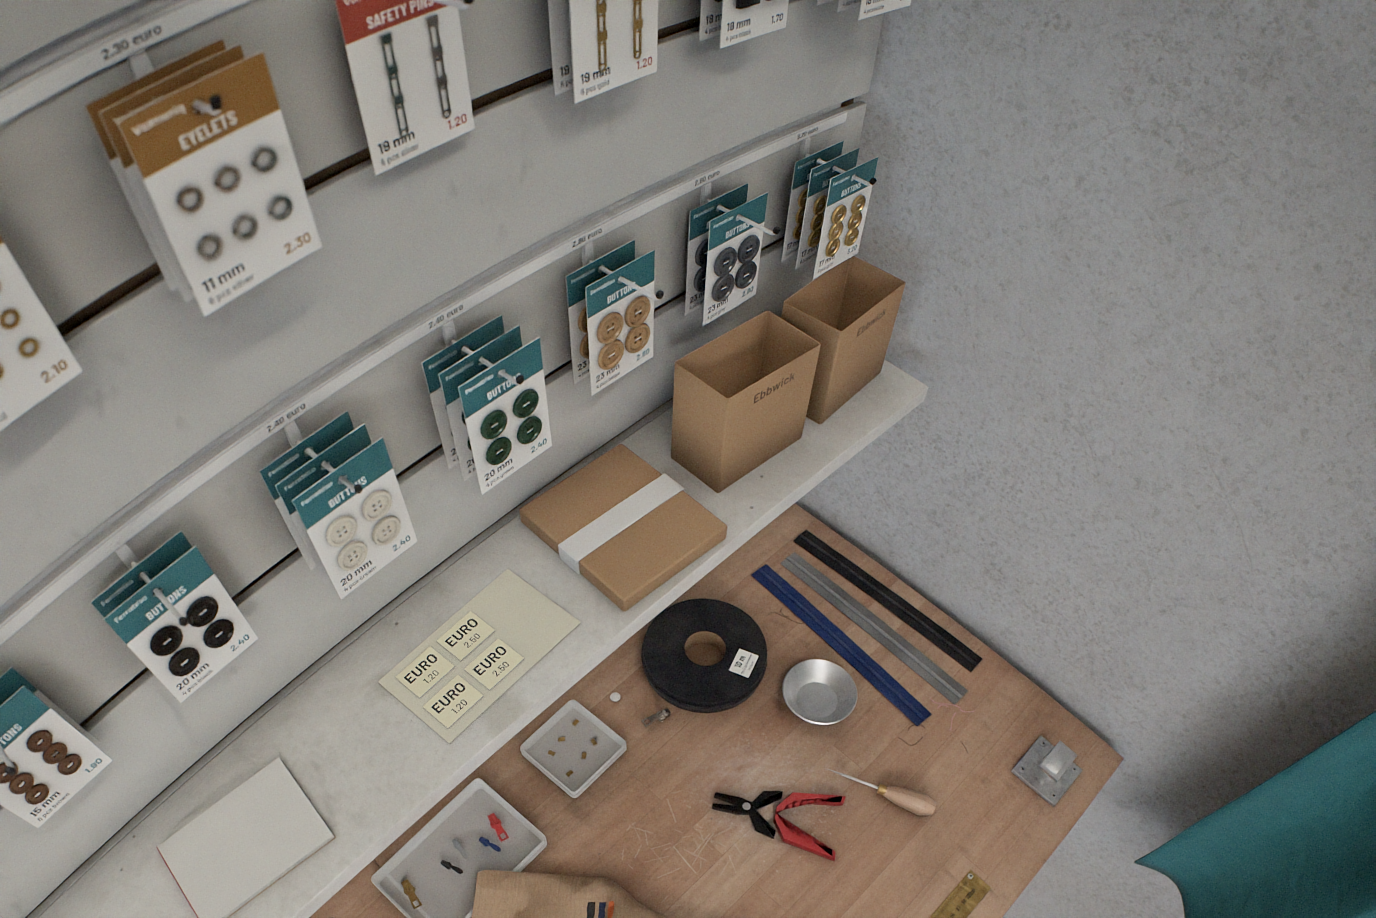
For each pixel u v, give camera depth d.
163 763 0.547
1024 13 0.448
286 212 0.297
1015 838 0.875
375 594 0.601
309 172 0.334
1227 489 0.618
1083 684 0.911
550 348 0.547
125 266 0.305
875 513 0.970
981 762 0.906
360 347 0.440
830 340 0.619
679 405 0.622
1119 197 0.509
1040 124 0.507
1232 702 0.763
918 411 0.811
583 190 0.459
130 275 0.310
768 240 0.622
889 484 0.919
